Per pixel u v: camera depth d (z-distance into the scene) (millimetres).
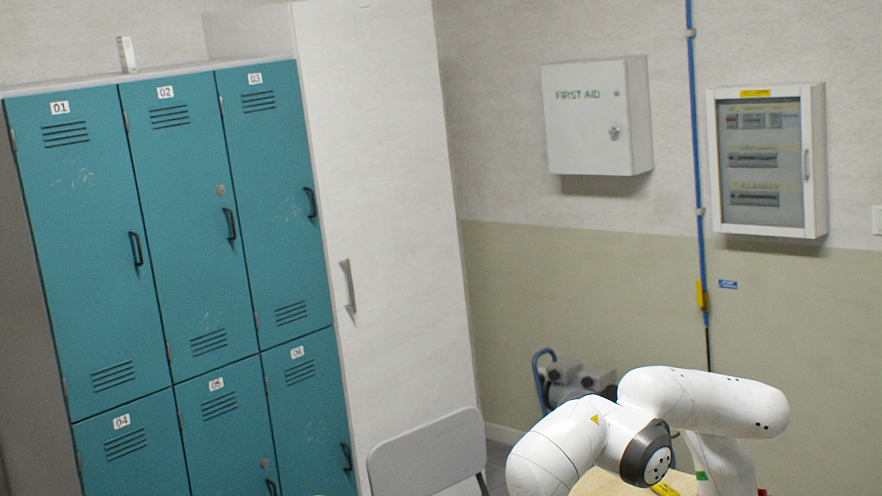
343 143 3379
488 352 4568
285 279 3237
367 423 3545
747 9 3378
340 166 3377
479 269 4485
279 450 3272
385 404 3597
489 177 4318
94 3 3276
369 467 2702
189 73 2970
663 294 3854
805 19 3259
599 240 3998
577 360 4220
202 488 3086
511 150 4200
